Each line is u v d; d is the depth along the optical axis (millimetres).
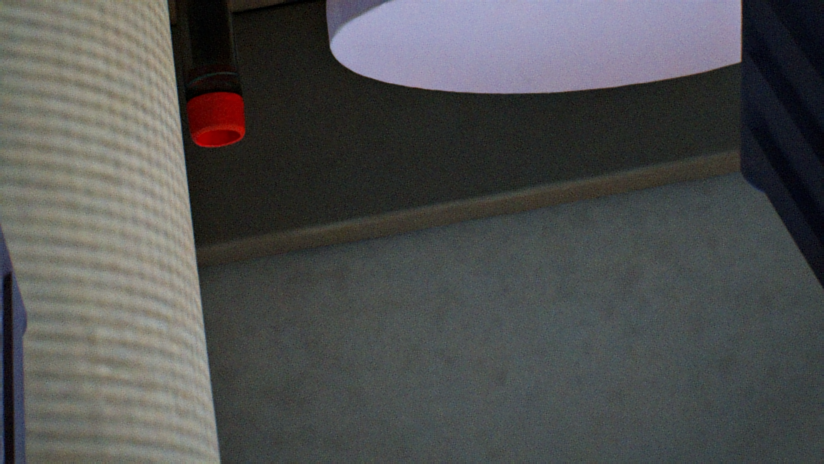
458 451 437
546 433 436
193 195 451
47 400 286
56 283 296
